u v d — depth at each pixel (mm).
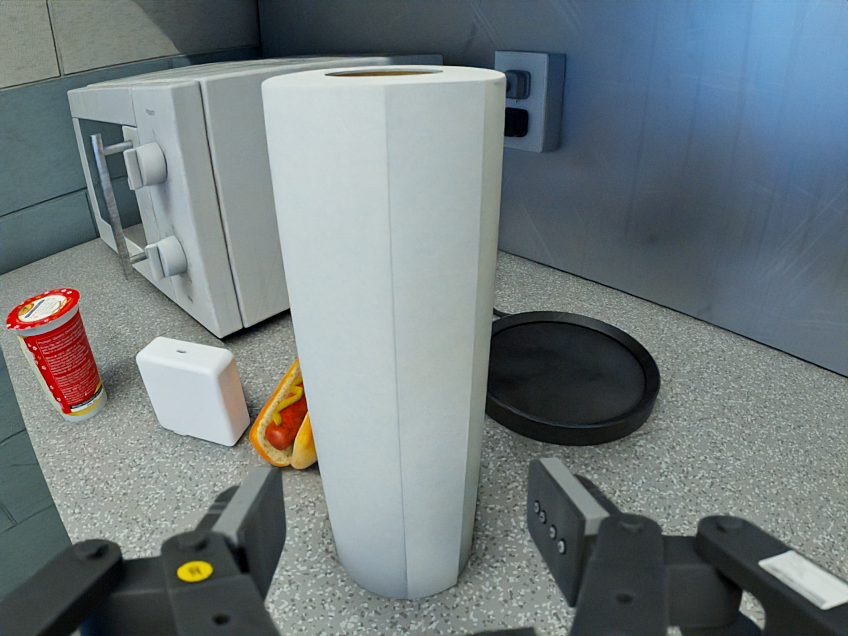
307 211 164
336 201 157
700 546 81
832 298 432
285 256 189
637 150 526
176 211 452
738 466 359
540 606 274
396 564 259
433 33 643
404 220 158
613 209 576
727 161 462
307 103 144
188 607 57
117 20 699
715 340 516
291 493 352
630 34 475
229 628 53
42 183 710
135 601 72
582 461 376
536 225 662
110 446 384
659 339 520
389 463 216
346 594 284
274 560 111
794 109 394
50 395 388
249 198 469
